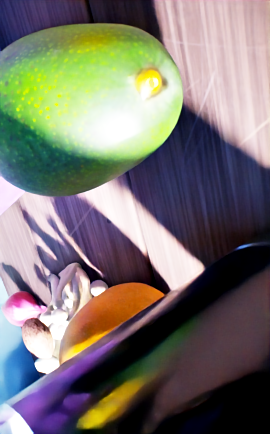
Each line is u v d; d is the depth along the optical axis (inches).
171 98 4.58
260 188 5.45
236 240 6.20
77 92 4.63
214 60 5.19
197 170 6.22
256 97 4.94
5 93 5.29
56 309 9.55
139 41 4.51
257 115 5.03
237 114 5.25
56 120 4.86
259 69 4.77
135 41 4.51
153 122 4.62
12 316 15.71
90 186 5.86
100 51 4.55
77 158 5.08
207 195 6.28
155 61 4.45
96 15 6.57
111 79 4.47
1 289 20.33
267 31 4.53
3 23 9.08
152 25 5.74
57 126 4.89
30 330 10.10
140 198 7.69
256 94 4.93
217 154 5.79
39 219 12.36
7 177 6.19
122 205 8.30
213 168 5.95
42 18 7.81
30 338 10.01
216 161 5.85
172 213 7.13
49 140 5.05
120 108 4.52
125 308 7.54
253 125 5.14
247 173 5.52
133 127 4.62
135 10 5.88
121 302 7.67
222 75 5.19
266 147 5.12
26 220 13.34
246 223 5.90
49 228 12.01
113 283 10.16
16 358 21.51
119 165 5.19
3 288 20.38
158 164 6.87
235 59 4.95
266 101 4.86
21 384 21.96
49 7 7.49
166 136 5.01
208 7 4.95
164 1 5.42
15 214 13.99
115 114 4.55
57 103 4.79
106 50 4.53
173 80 4.55
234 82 5.09
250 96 5.00
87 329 7.43
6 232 15.80
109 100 4.51
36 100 4.96
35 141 5.18
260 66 4.74
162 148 6.63
